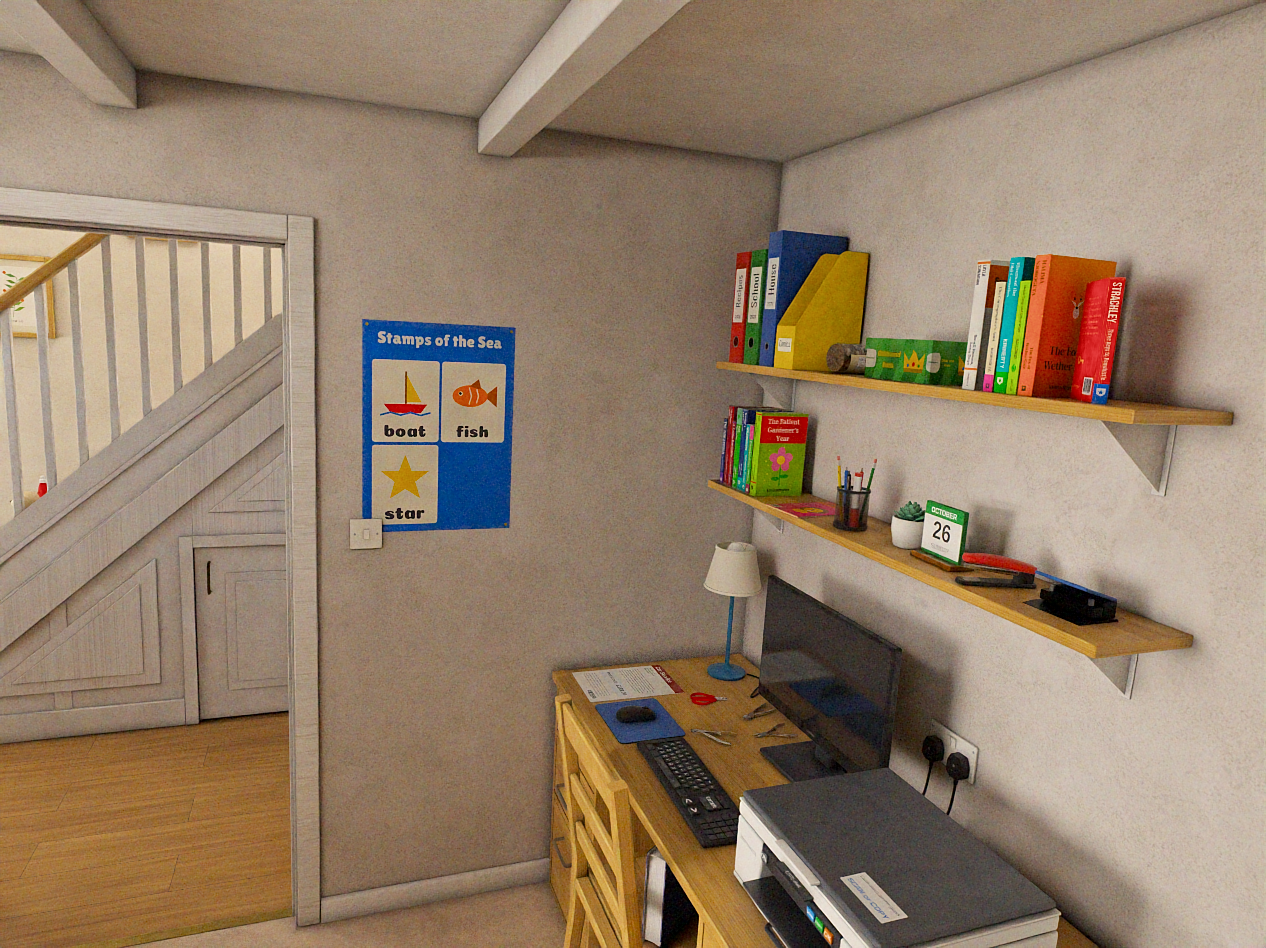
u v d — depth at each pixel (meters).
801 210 2.443
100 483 3.287
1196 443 1.337
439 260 2.239
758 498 2.295
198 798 3.033
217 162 2.016
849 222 2.219
